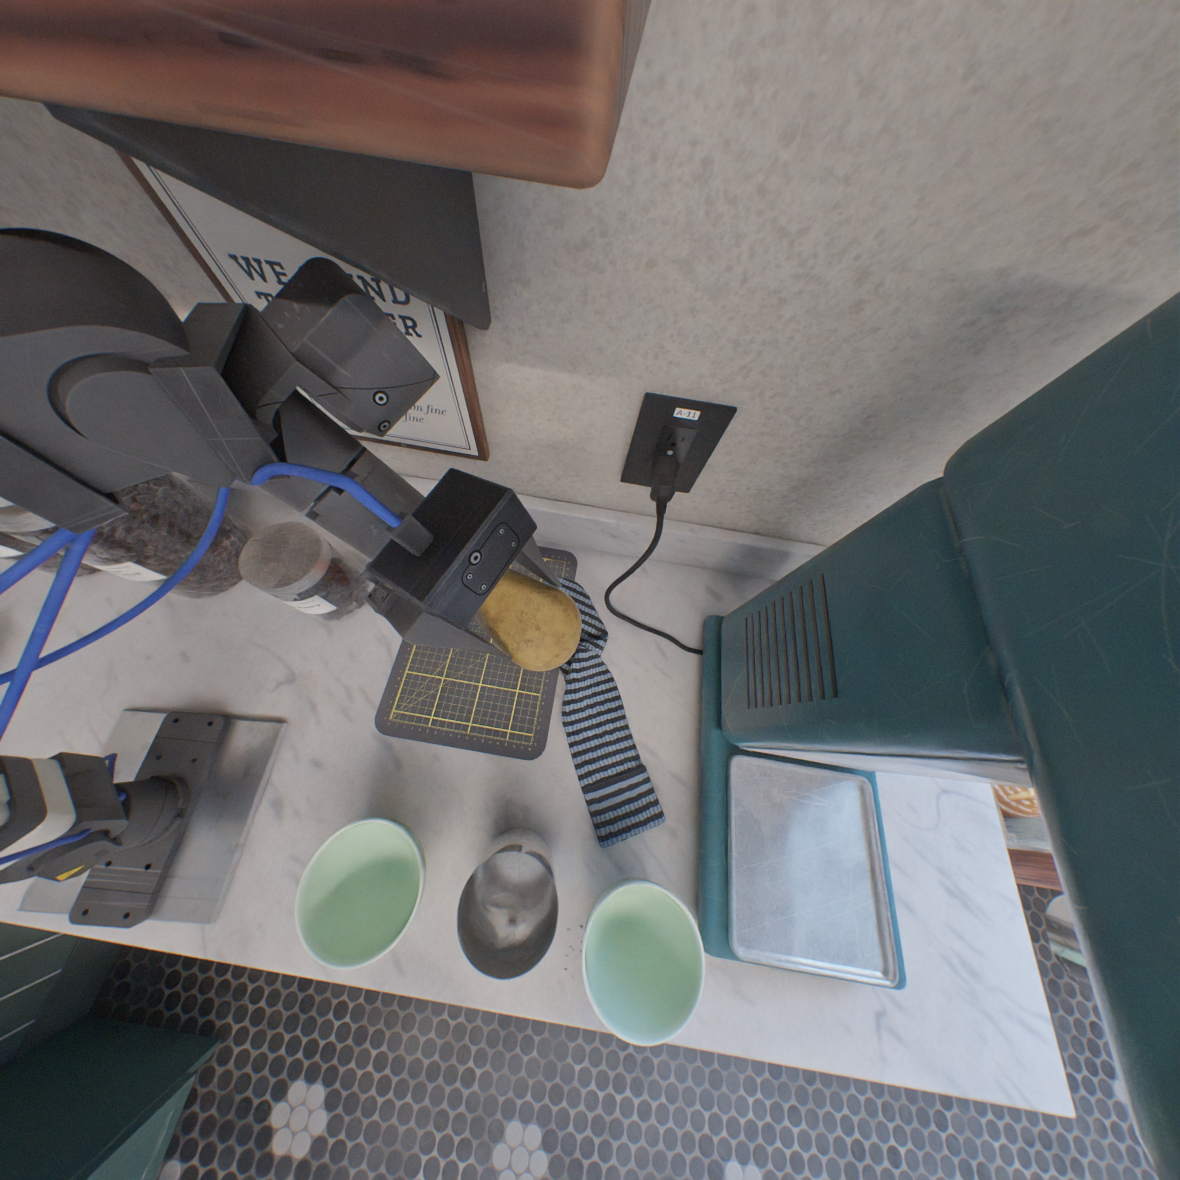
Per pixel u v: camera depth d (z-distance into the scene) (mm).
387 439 430
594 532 532
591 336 300
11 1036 816
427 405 373
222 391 138
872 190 202
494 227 244
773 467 396
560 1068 968
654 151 202
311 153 112
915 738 208
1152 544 127
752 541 500
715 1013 379
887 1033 380
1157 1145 108
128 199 263
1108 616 134
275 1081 930
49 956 859
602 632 525
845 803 422
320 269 172
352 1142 898
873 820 411
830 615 286
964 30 157
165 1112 798
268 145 99
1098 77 161
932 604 207
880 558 248
